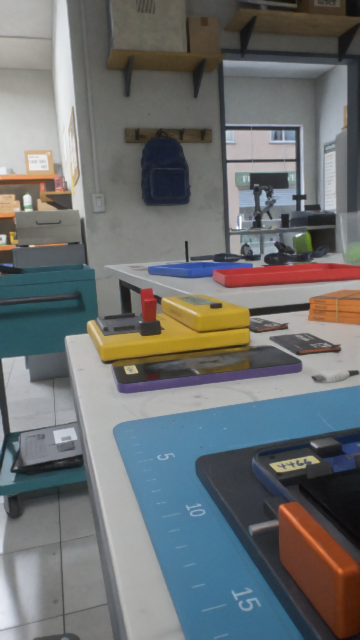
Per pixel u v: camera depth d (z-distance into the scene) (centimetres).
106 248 309.8
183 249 323.7
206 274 110.2
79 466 167.6
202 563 15.8
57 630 111.6
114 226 309.2
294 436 25.2
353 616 11.5
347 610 11.4
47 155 531.0
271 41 319.9
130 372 37.5
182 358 40.9
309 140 658.9
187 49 290.4
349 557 11.7
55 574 130.6
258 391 33.7
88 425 29.2
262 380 36.2
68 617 115.3
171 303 54.2
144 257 317.3
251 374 36.7
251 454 21.9
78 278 148.2
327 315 57.8
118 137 302.2
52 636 96.8
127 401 33.2
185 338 45.0
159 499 19.8
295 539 13.2
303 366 39.3
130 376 36.4
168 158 298.5
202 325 45.2
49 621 114.4
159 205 305.2
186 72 307.8
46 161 531.6
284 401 30.5
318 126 652.4
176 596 14.4
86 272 148.6
